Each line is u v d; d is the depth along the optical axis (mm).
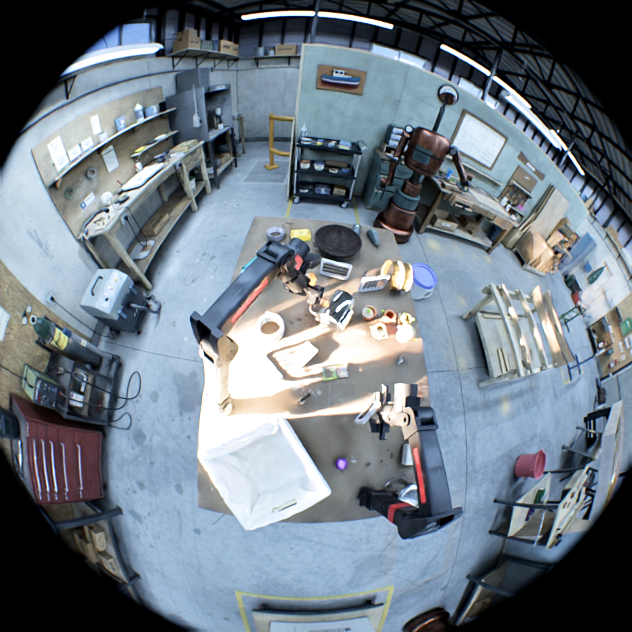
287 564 680
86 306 915
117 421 1008
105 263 1289
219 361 390
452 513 188
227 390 520
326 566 691
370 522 939
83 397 740
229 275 1878
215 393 482
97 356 1060
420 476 280
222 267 1919
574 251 2802
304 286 596
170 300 1661
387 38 1574
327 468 567
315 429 636
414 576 553
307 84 1448
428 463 285
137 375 1261
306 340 801
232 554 660
